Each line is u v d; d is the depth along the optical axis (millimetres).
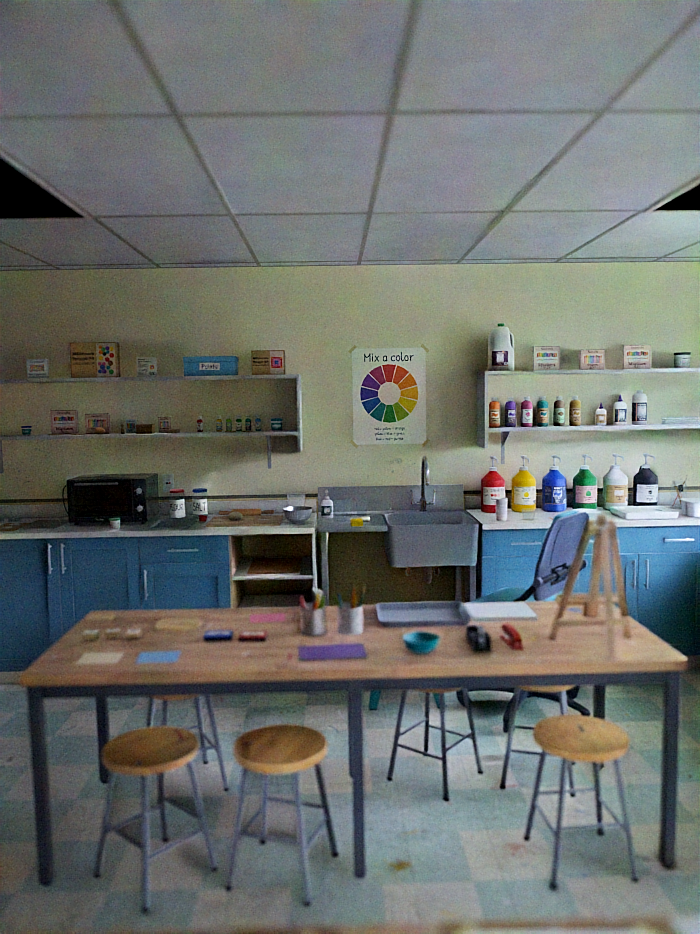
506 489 4933
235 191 3027
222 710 4050
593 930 1267
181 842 2845
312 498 4911
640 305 4844
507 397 4879
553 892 2522
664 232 3939
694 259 4760
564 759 2560
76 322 4779
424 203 3266
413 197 3163
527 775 3304
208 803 3119
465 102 2139
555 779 3265
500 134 2407
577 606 3219
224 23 1660
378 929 1288
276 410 4855
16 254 4238
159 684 2547
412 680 2564
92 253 4252
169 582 4364
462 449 4903
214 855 2761
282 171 2769
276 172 2780
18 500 4872
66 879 2632
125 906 2487
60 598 4355
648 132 2406
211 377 4572
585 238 4066
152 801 3140
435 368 4853
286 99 2094
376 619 3083
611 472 4752
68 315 4774
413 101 2126
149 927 2386
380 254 4441
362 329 4821
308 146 2495
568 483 4938
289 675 2536
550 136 2432
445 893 2528
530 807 2798
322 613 2900
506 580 4405
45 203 3118
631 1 1593
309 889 2489
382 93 2064
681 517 4449
